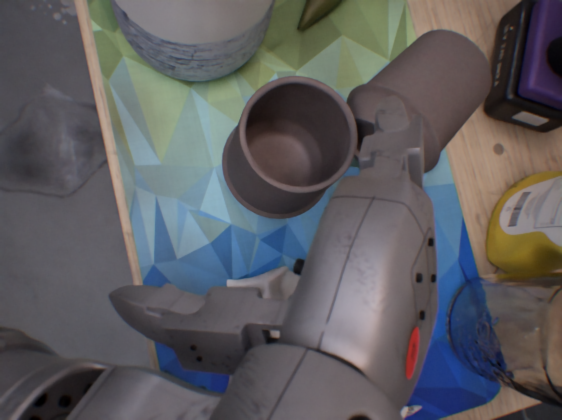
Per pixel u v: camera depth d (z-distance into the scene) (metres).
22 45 1.270
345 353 0.139
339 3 0.444
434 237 0.185
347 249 0.156
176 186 0.396
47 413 0.158
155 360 0.379
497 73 0.446
